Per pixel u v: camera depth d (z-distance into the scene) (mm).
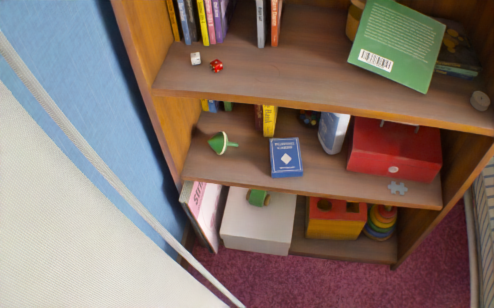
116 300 253
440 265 1091
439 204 749
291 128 882
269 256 1152
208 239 987
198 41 662
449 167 738
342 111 568
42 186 192
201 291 423
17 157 174
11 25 324
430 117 541
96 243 237
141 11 516
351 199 782
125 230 283
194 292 395
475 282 760
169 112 705
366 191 779
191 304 378
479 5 594
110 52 555
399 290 1059
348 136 862
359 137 760
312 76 597
